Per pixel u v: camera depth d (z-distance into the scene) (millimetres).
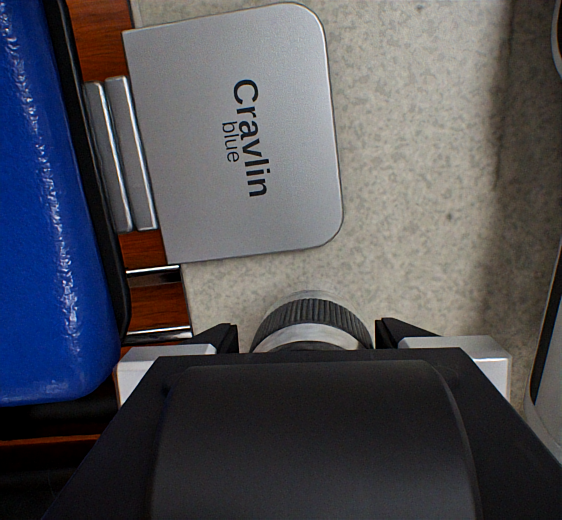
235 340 143
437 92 180
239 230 188
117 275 191
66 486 61
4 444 351
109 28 888
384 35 177
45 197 164
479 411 73
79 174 174
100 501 58
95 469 64
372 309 202
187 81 177
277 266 201
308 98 174
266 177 182
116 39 892
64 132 167
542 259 190
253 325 209
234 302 207
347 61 180
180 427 51
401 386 53
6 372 169
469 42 175
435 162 186
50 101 161
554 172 182
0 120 158
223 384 56
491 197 187
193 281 206
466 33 174
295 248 188
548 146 180
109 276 191
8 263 168
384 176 189
